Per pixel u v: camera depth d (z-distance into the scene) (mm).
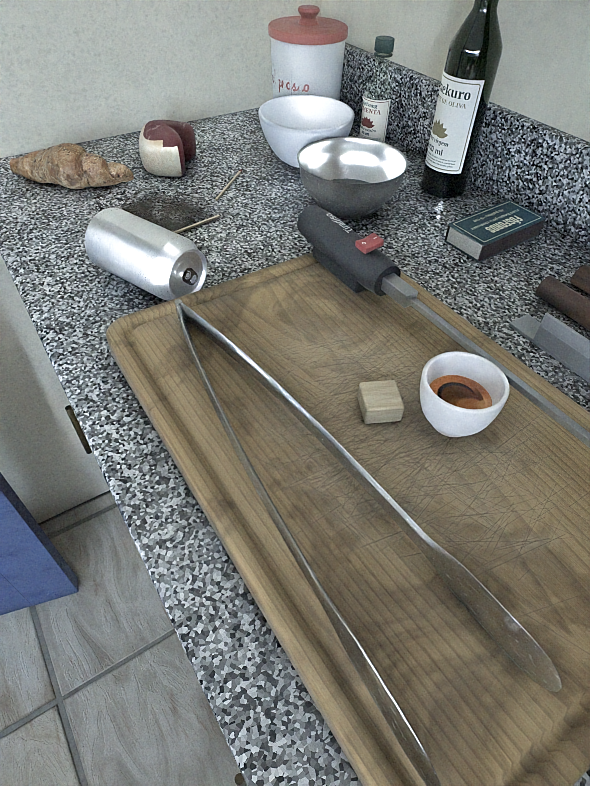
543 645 290
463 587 291
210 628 315
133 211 657
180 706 1048
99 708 1041
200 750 998
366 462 373
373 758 253
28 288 542
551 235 645
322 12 888
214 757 991
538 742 261
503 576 317
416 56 759
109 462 395
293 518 340
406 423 399
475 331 477
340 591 308
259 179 729
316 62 761
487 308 540
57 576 1114
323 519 341
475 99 610
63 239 609
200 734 1016
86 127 802
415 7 727
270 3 836
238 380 425
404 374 436
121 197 682
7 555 1000
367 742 257
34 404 1077
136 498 375
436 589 311
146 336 459
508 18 624
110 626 1150
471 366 390
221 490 357
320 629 296
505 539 334
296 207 677
